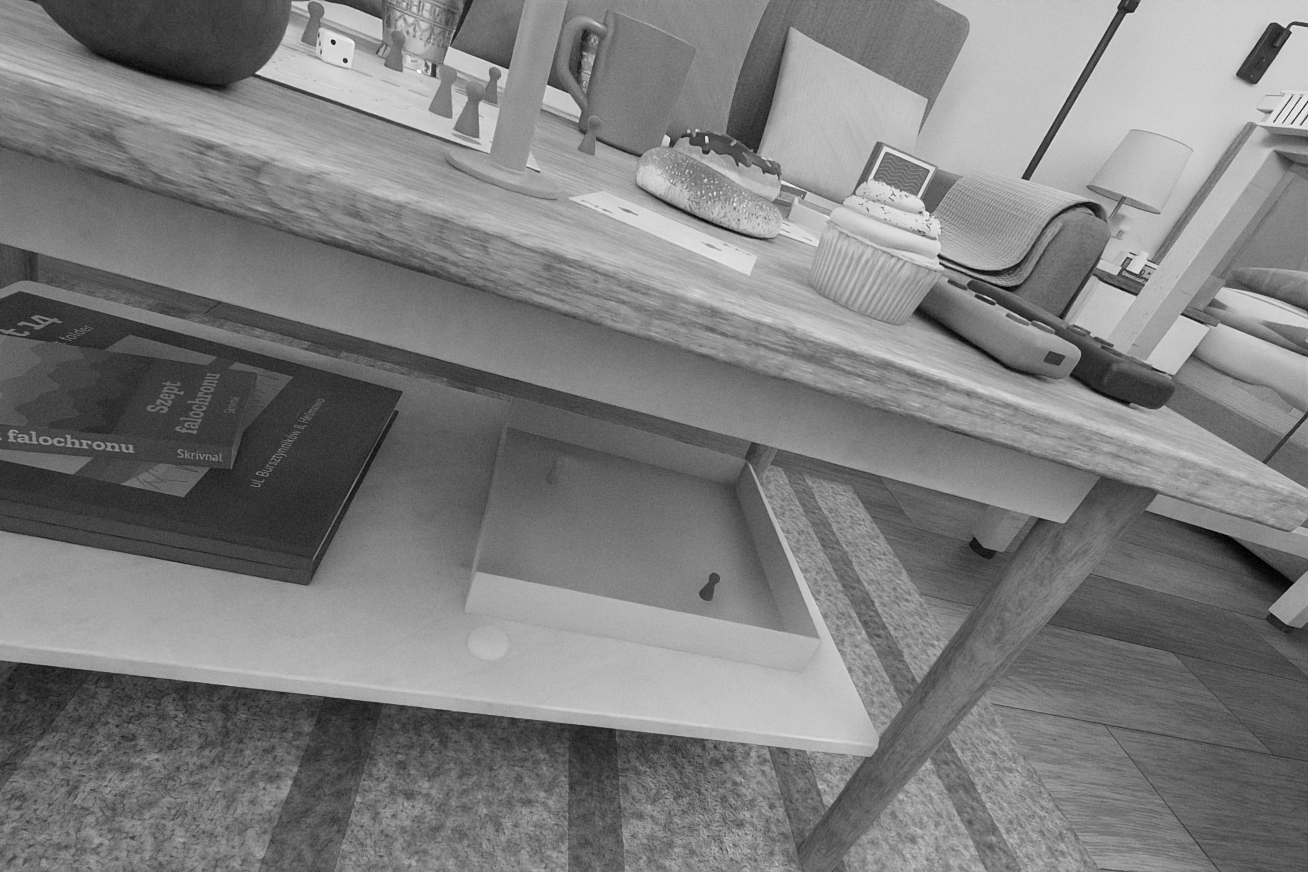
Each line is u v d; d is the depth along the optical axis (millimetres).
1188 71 1907
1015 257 1246
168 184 194
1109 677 999
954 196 1489
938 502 1352
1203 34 1863
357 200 203
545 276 223
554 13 252
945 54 1636
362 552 475
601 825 517
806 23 1567
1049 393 313
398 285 263
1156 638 1174
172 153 190
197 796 436
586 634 485
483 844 474
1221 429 1827
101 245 241
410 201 206
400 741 517
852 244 305
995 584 427
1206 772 879
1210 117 1979
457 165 264
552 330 282
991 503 370
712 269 277
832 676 543
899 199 299
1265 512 336
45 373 449
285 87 281
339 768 483
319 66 353
